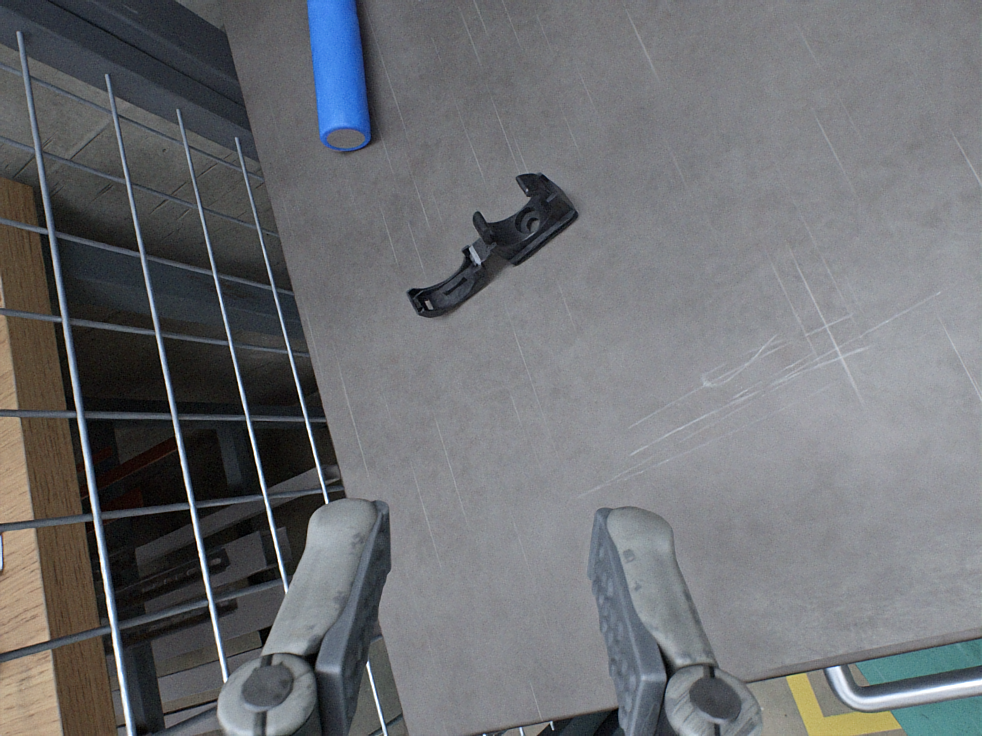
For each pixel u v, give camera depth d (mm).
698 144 270
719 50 269
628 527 112
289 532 1568
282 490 1136
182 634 1193
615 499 274
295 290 369
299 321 917
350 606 96
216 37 487
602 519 116
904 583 225
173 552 1752
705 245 265
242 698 81
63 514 526
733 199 262
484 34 324
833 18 250
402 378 330
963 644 940
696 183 269
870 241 238
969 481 219
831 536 236
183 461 347
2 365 543
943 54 232
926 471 225
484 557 300
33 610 494
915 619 223
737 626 248
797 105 254
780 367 249
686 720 81
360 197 352
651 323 273
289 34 388
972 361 221
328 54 336
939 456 223
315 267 363
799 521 241
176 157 671
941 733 944
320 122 336
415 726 310
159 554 1281
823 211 246
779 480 246
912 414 228
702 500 258
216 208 772
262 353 1235
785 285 250
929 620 221
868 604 229
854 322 238
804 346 245
